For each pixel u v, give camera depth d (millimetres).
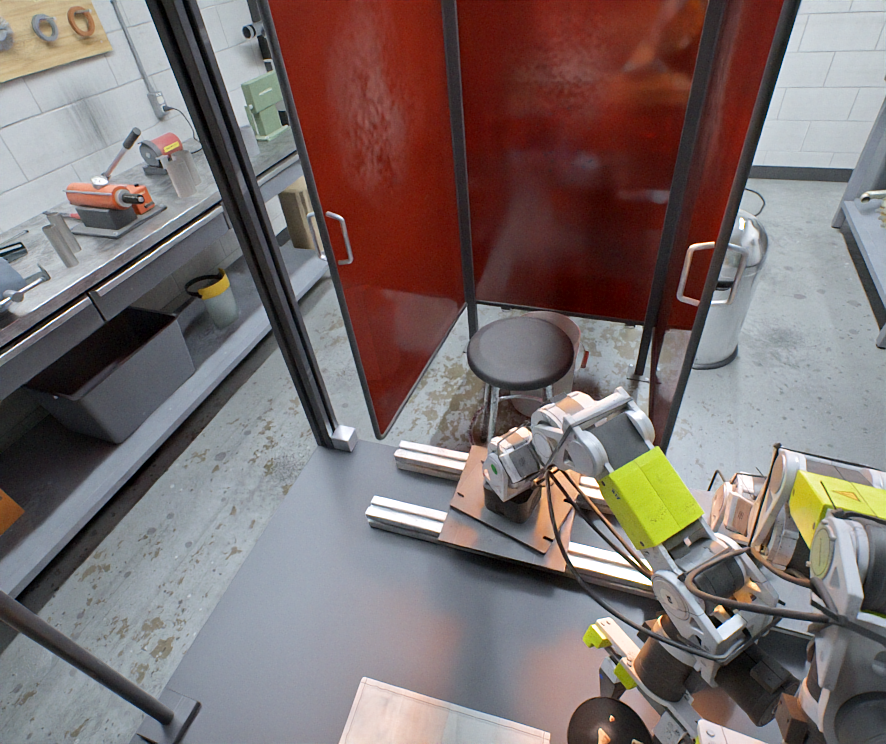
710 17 1457
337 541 914
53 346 1655
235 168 695
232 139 691
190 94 639
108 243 1859
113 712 1523
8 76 1964
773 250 3049
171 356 2250
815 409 2127
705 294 1057
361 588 846
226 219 2262
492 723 688
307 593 848
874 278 2495
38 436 2181
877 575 310
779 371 2308
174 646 1650
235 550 1889
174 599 1769
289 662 770
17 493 1956
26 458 2090
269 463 2185
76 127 2246
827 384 2224
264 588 861
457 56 1752
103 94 2331
